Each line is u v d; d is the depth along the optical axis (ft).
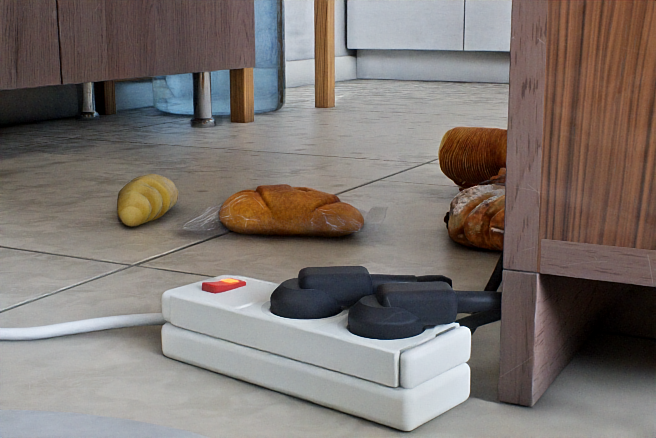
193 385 1.708
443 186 3.663
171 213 3.182
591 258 1.506
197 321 1.768
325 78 6.673
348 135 5.200
